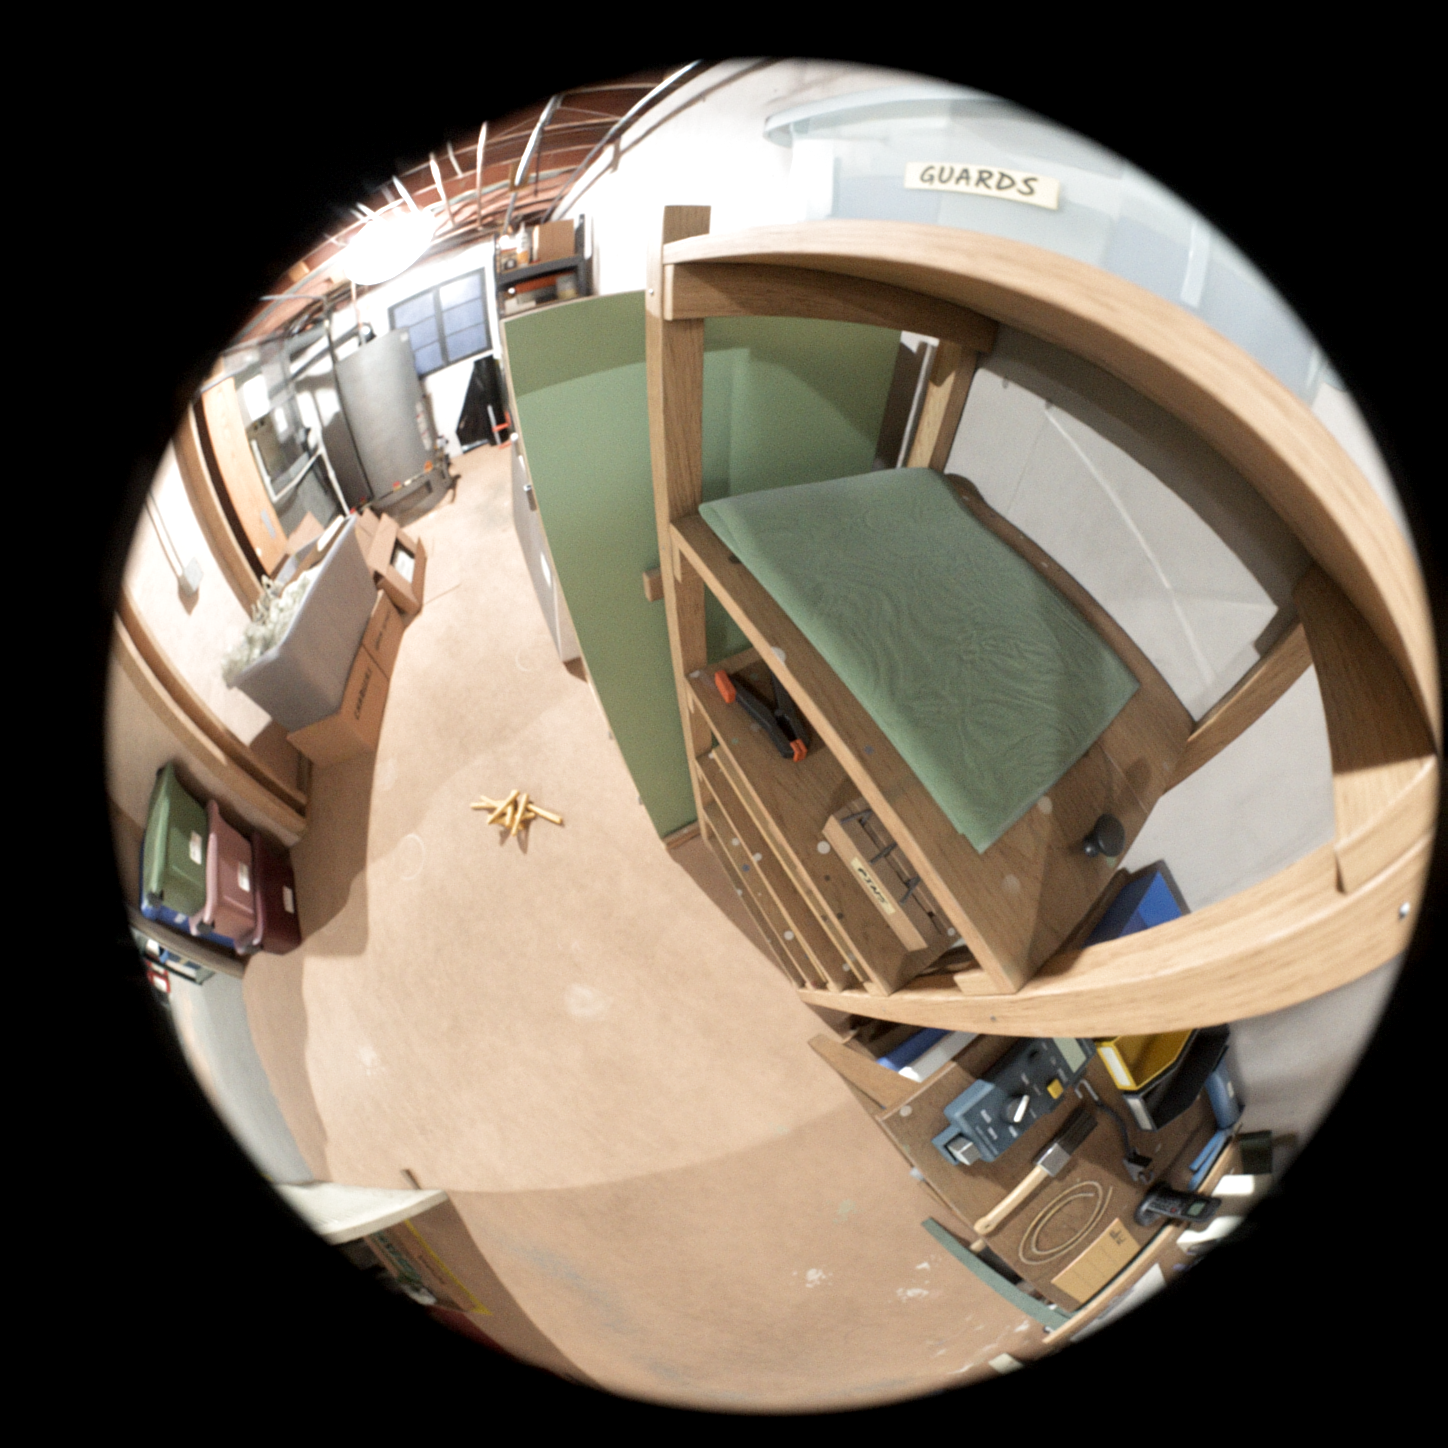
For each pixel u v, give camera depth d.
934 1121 0.317
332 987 0.775
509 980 0.984
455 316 1.630
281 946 0.700
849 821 0.450
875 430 0.503
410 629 1.621
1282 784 0.225
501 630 1.639
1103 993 0.134
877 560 0.370
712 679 0.592
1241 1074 0.218
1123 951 0.144
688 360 0.258
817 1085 0.932
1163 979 0.101
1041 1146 0.281
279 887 0.794
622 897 1.166
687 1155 0.785
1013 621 0.350
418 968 0.929
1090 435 0.307
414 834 1.153
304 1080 0.478
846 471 0.546
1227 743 0.272
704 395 0.359
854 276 0.216
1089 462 0.328
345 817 1.120
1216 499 0.211
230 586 0.635
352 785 1.192
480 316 1.791
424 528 2.096
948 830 0.250
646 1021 0.991
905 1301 0.420
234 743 0.635
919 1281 0.481
